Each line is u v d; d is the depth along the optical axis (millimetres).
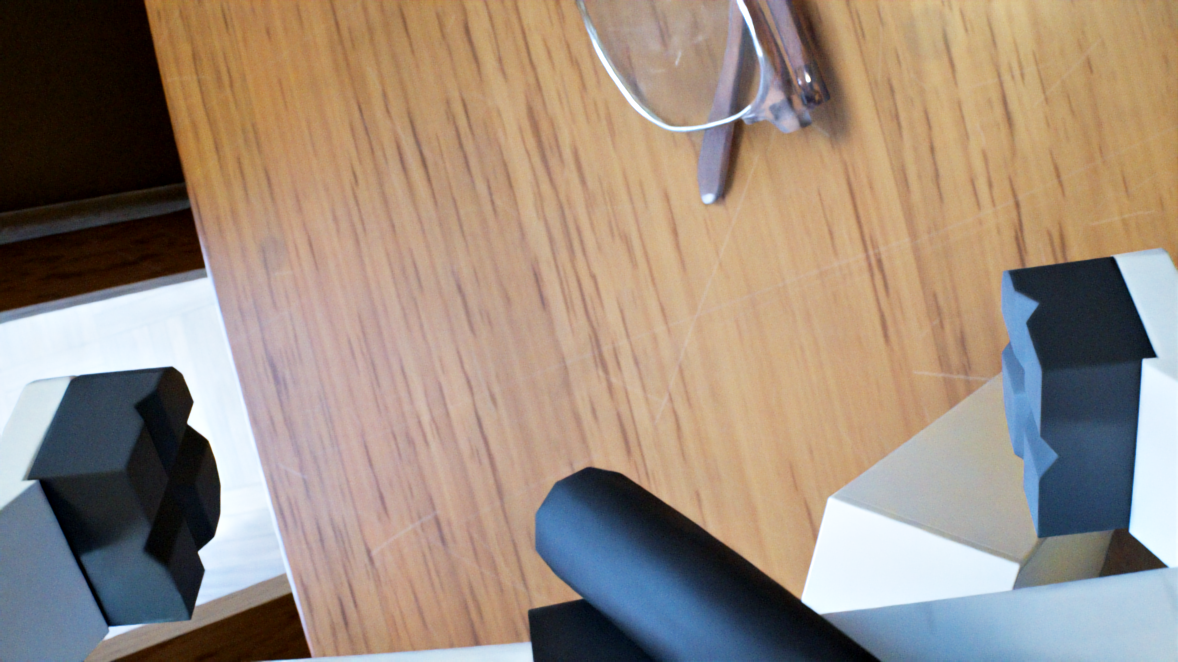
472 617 342
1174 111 255
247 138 352
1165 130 256
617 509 89
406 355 339
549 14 310
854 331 290
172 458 139
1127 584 88
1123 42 257
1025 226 271
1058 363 119
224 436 1381
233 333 363
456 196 327
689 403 309
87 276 405
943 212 278
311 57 340
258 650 458
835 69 284
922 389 285
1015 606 88
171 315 1390
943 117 275
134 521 130
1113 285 126
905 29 276
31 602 129
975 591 179
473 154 323
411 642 351
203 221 362
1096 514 127
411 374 339
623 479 94
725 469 307
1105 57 259
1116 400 120
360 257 341
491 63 318
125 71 414
